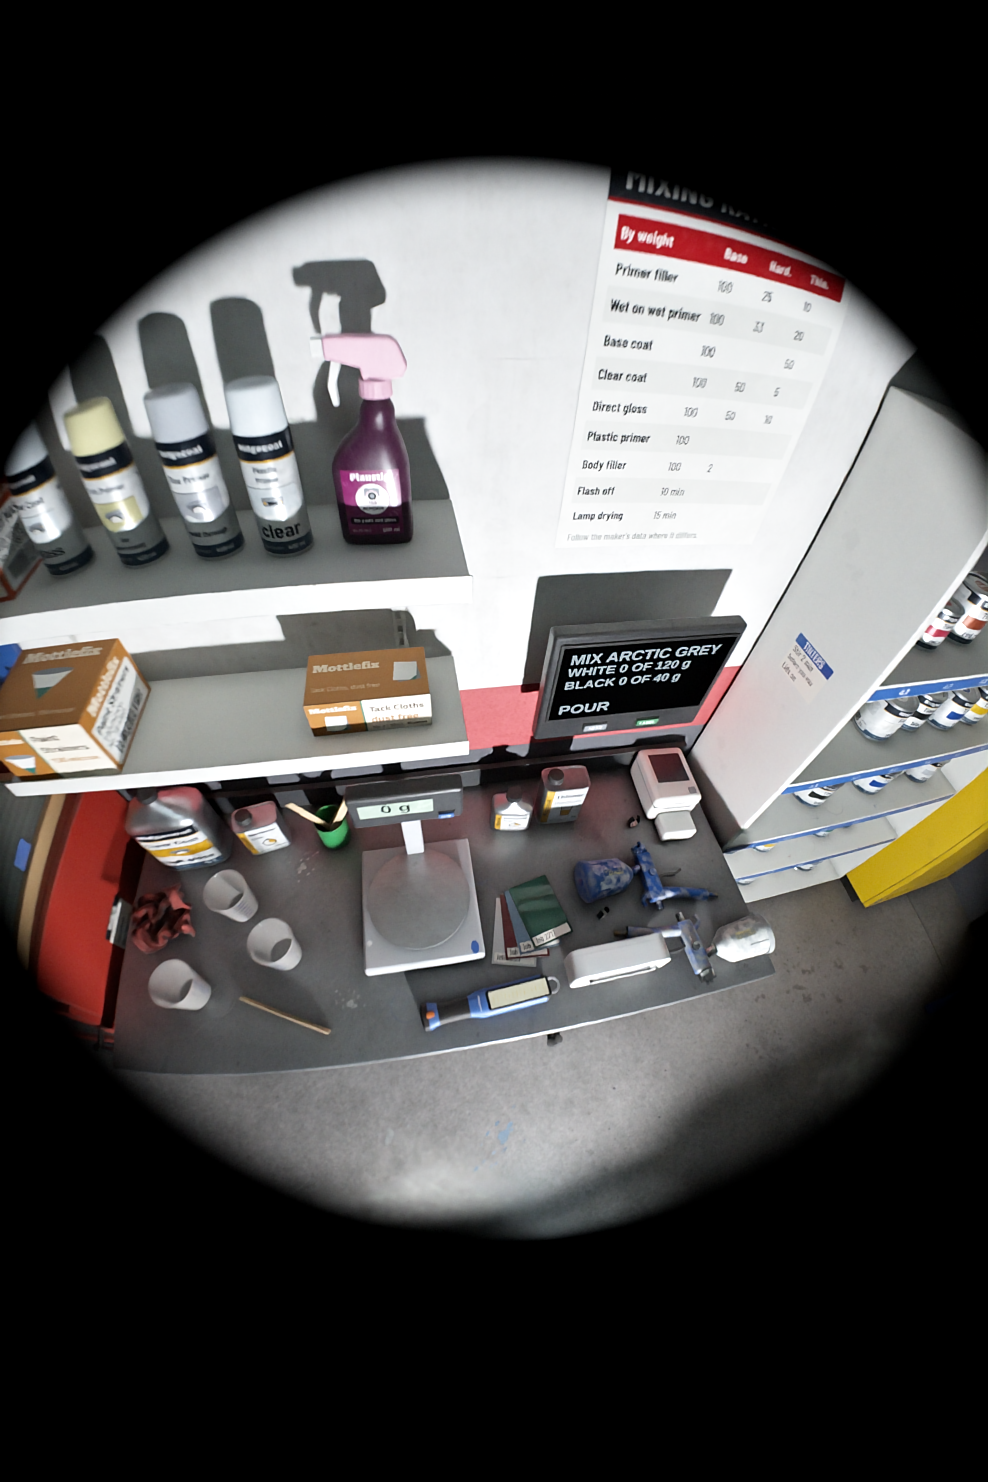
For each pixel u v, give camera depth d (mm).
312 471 653
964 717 1220
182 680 868
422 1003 963
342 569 570
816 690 929
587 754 1327
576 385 626
